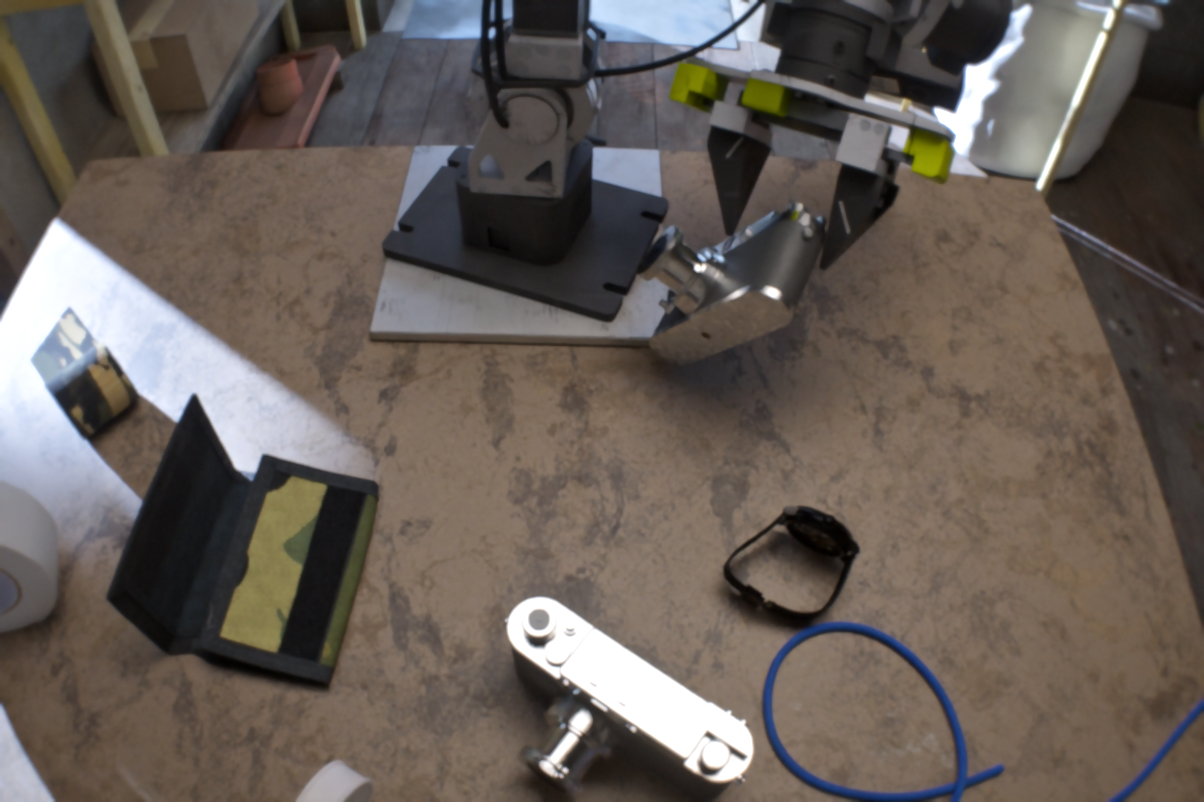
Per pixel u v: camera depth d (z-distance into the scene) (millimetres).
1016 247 658
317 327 595
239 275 625
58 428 543
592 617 476
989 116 1881
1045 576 488
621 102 2141
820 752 430
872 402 564
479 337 583
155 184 691
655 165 685
